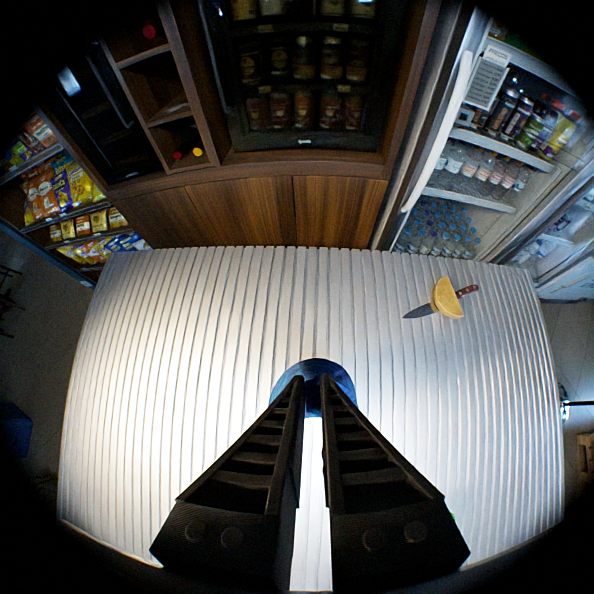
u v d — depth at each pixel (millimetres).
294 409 73
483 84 264
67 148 388
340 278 661
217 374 538
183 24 228
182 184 638
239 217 817
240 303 618
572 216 753
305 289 647
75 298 1548
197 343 570
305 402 101
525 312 597
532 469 383
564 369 1234
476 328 586
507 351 546
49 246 820
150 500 385
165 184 626
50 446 972
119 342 564
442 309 579
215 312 607
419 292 629
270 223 856
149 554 306
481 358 546
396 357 555
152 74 363
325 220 838
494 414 474
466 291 610
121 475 400
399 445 463
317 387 329
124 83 294
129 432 457
